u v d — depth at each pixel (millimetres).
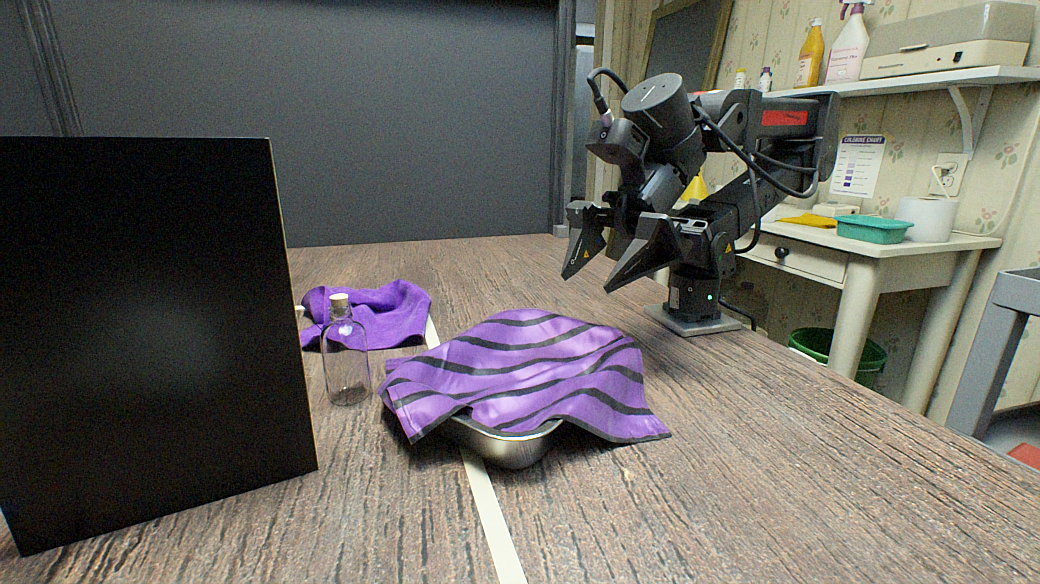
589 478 320
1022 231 1105
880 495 307
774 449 351
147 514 281
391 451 346
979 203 1180
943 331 1218
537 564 255
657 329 570
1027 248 1099
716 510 293
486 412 374
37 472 250
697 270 556
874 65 1220
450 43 949
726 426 379
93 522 269
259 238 268
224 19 824
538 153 1076
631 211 448
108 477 266
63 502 259
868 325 1124
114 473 267
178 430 276
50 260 228
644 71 2488
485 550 264
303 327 570
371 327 555
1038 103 1063
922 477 323
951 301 1190
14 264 222
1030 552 266
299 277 772
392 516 287
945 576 250
